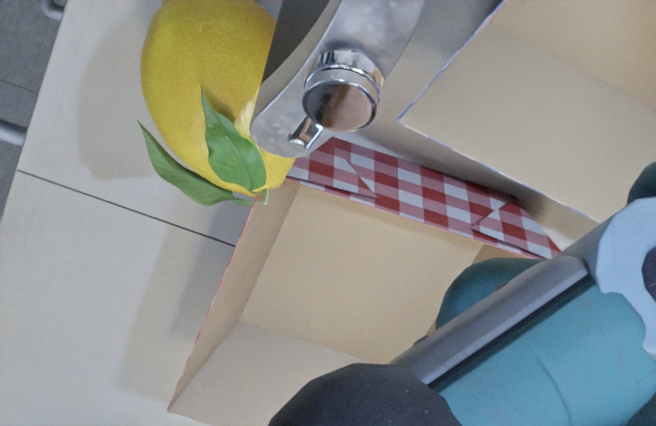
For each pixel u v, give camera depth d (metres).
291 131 0.450
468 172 0.613
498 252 0.633
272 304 0.702
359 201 0.565
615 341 0.166
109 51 0.591
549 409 0.162
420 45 0.563
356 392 0.158
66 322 0.741
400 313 0.692
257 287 0.694
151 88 0.534
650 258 0.171
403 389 0.159
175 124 0.530
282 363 0.716
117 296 0.717
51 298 0.727
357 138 0.608
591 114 0.558
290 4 0.478
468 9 0.546
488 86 0.543
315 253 0.668
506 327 0.166
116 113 0.618
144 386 0.775
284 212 0.641
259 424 0.707
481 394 0.161
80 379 0.780
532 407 0.161
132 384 0.775
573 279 0.170
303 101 0.421
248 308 0.707
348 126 0.426
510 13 0.544
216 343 0.701
